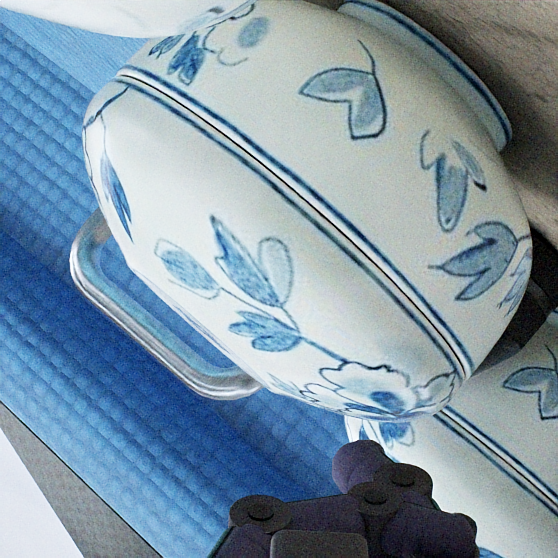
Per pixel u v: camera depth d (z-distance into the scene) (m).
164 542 1.611
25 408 1.735
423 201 0.353
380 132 0.352
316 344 0.360
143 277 0.402
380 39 0.379
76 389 1.681
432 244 0.356
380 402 0.378
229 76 0.360
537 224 0.470
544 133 0.391
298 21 0.368
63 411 1.687
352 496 0.271
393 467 0.291
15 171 1.848
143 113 0.366
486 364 0.482
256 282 0.353
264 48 0.362
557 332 0.527
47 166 1.824
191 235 0.357
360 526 0.266
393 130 0.353
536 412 0.489
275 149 0.349
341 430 1.565
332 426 1.571
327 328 0.354
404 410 0.384
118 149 0.370
